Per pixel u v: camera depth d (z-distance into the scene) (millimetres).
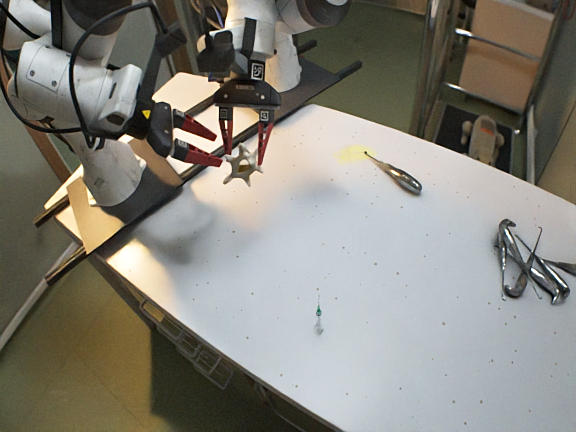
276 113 922
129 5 387
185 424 1285
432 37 989
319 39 2982
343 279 642
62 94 379
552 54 1531
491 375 490
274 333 600
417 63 2576
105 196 791
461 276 604
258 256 698
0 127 1223
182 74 1197
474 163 763
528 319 528
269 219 748
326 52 2815
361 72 2564
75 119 414
